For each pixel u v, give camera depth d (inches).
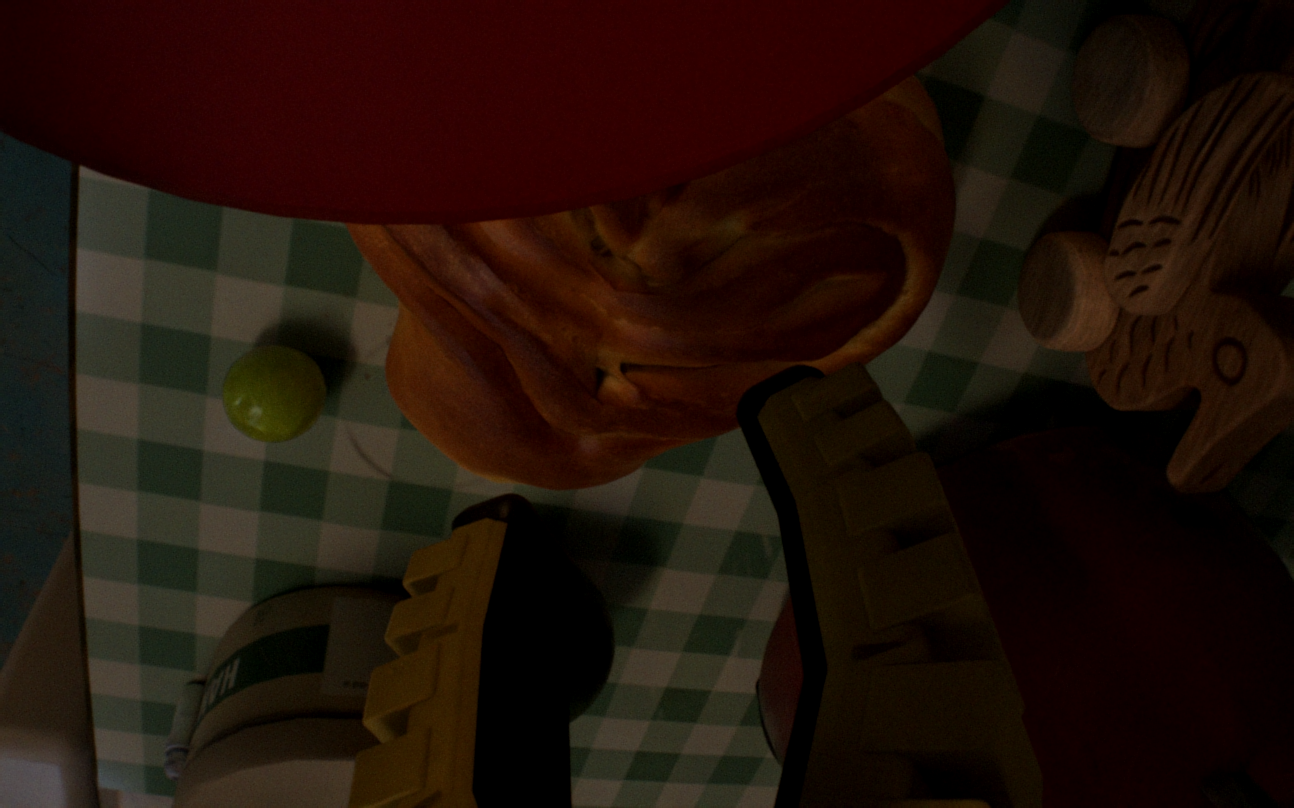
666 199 8.01
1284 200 8.34
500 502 5.57
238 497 10.84
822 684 3.61
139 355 9.70
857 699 3.41
